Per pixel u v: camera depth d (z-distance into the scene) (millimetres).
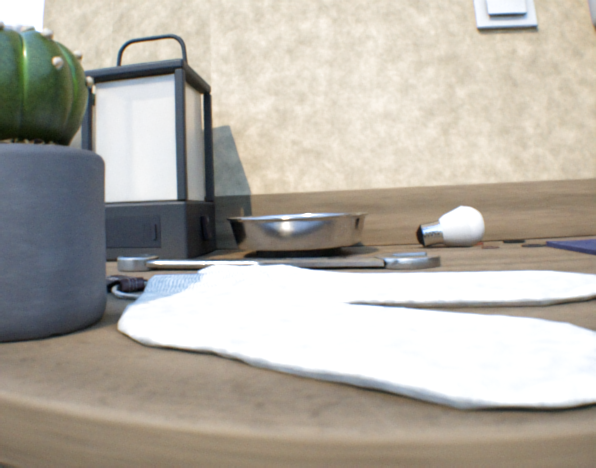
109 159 498
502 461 86
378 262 350
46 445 111
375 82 587
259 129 621
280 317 180
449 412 98
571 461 82
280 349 137
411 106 576
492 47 553
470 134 559
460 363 113
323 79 603
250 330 161
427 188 547
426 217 546
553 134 534
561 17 532
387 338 139
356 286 240
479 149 556
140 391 121
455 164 562
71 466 109
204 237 522
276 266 346
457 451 88
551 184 512
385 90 584
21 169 167
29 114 180
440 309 203
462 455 88
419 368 110
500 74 551
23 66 177
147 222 478
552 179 533
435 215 544
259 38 624
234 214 601
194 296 232
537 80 539
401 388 107
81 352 157
